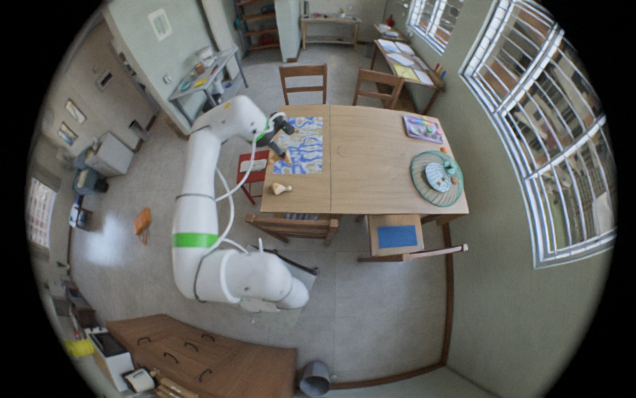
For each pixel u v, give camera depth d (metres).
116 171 1.654
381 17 2.246
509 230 0.739
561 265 0.253
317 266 1.462
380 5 1.959
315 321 1.293
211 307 1.290
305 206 0.860
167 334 0.815
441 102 1.440
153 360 0.423
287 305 0.515
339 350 1.193
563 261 0.254
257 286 0.296
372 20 2.360
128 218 1.556
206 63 1.452
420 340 1.186
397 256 0.699
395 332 1.237
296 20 2.096
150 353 0.474
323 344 1.216
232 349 0.968
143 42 0.590
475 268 1.038
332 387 0.990
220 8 1.278
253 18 2.080
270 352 1.044
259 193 1.690
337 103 2.145
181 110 1.518
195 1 0.861
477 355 0.667
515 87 0.520
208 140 0.399
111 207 1.604
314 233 0.917
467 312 0.992
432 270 1.428
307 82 2.329
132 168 1.853
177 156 1.879
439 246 1.507
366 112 1.093
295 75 1.206
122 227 1.504
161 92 1.162
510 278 0.652
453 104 1.256
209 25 1.428
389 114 1.095
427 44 1.346
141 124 1.916
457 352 0.907
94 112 0.789
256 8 2.023
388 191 0.890
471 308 0.961
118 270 1.278
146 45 0.651
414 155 0.976
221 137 0.432
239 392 0.497
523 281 0.530
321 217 1.149
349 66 2.545
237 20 1.940
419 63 1.483
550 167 0.425
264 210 0.852
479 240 1.042
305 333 1.252
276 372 0.776
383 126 1.050
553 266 0.315
